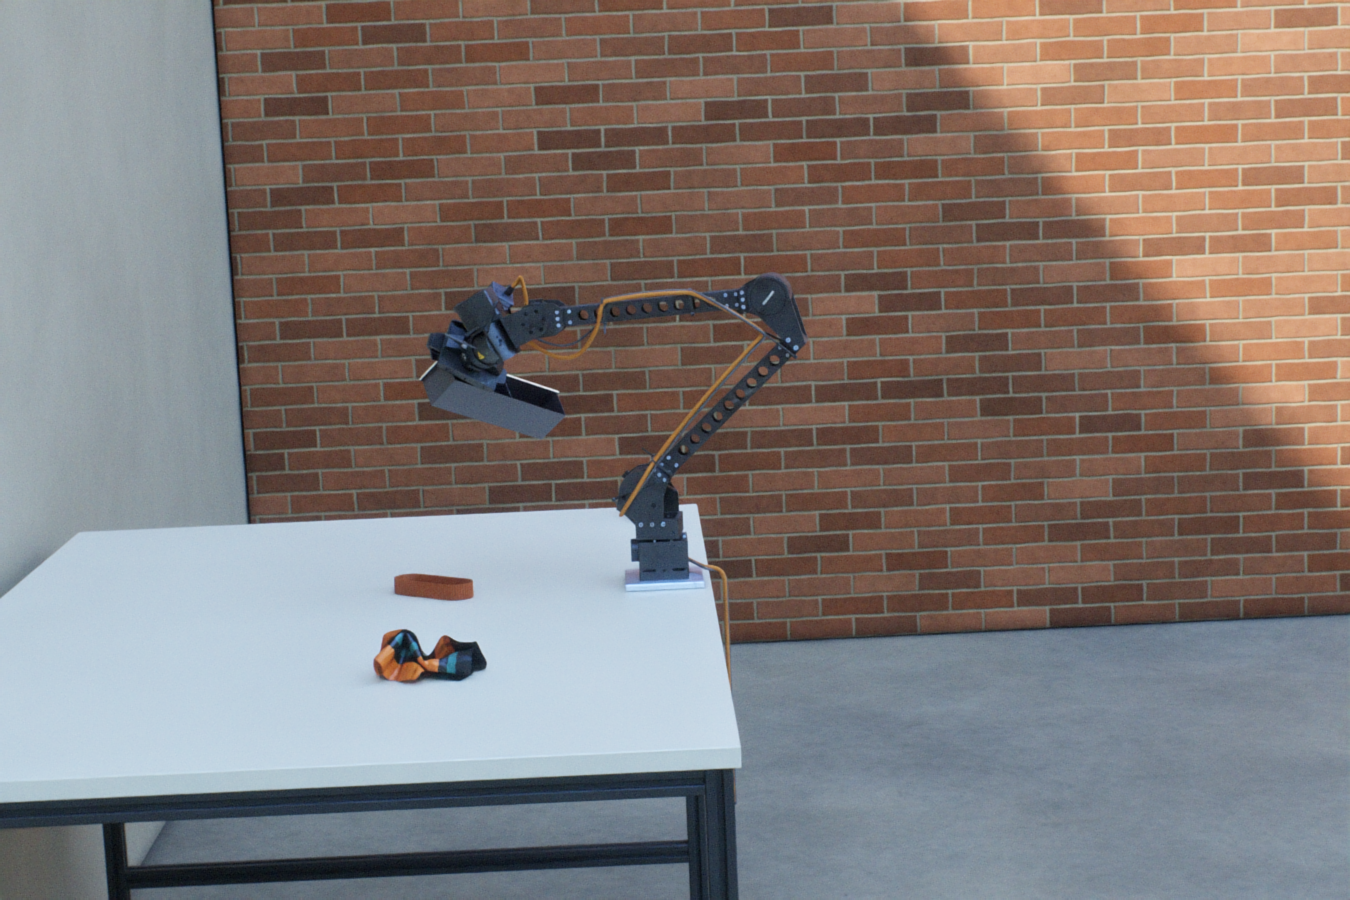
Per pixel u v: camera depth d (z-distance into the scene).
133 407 5.729
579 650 3.608
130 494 5.647
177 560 4.443
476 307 4.000
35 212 4.841
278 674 3.541
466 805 3.074
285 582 4.202
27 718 3.350
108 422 5.441
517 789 3.081
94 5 5.499
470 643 3.479
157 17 6.274
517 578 4.150
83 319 5.234
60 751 3.173
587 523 4.635
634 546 4.041
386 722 3.247
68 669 3.628
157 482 5.983
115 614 4.001
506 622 3.816
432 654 3.482
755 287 3.929
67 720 3.330
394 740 3.156
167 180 6.309
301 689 3.446
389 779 3.056
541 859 4.861
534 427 4.256
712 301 3.908
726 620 4.090
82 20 5.364
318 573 4.267
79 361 5.176
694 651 3.571
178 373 6.338
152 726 3.279
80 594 4.175
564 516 4.719
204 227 6.850
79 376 5.169
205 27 7.029
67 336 5.073
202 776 3.051
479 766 3.056
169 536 4.689
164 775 3.050
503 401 4.170
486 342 4.004
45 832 4.688
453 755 3.073
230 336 7.224
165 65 6.357
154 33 6.221
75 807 3.065
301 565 4.346
